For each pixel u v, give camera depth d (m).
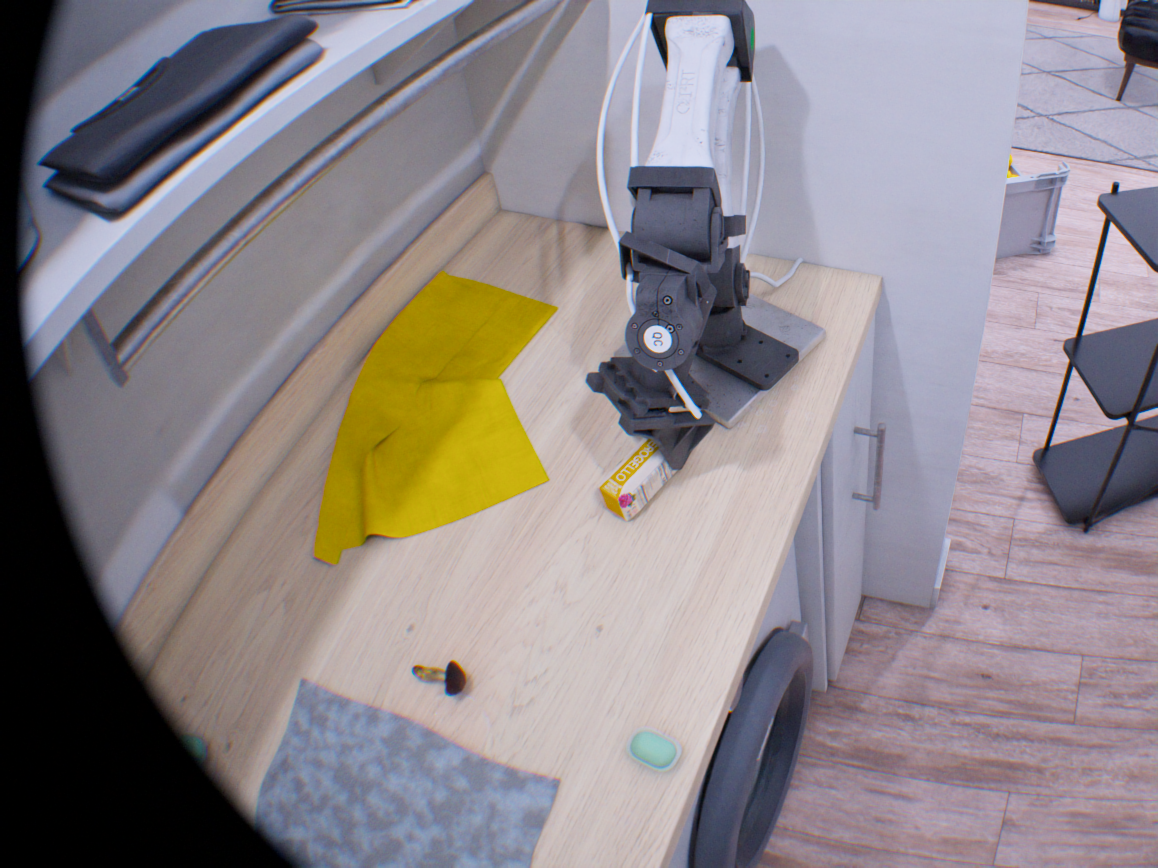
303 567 0.622
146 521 0.498
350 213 0.861
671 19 0.746
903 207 1.006
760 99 0.964
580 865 0.431
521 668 0.585
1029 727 1.337
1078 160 3.191
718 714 0.574
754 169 1.028
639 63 0.721
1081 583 1.629
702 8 0.744
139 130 0.337
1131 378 1.576
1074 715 1.352
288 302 0.759
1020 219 2.557
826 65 0.916
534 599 0.650
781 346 0.924
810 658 1.018
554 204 1.157
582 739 0.536
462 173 1.097
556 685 0.577
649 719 0.562
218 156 0.388
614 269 1.072
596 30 0.959
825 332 0.968
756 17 0.900
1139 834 1.095
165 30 0.497
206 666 0.475
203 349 0.615
